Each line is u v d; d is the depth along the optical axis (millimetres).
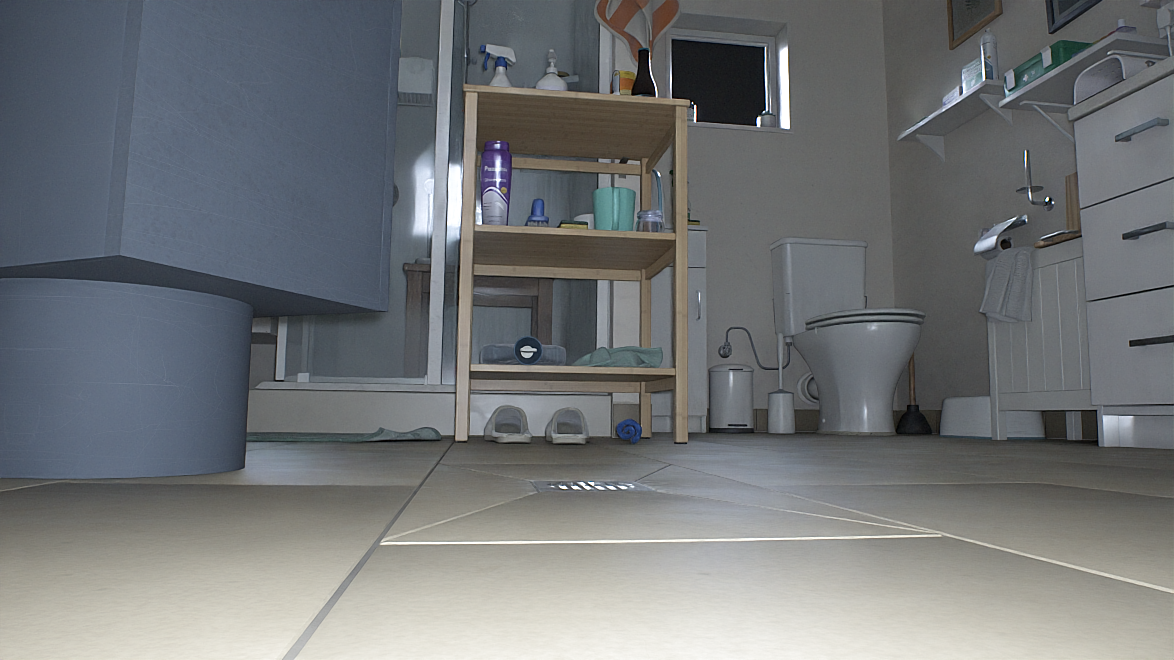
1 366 656
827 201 3364
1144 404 1580
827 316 2730
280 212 716
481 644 209
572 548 363
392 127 889
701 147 3306
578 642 212
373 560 326
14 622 215
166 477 692
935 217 3062
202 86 633
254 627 219
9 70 634
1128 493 633
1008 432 2276
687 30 3489
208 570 295
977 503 561
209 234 637
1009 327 2149
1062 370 1944
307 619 230
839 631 225
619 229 1861
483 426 2069
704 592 275
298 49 743
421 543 374
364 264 834
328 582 280
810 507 533
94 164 580
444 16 2226
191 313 727
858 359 2667
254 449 1220
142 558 315
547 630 224
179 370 714
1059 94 2220
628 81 2110
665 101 1775
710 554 351
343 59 808
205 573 289
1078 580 293
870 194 3398
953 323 2928
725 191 3301
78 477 655
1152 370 1547
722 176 3306
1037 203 2416
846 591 277
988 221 2733
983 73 2581
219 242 647
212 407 746
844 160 3397
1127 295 1715
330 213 783
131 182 569
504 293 2317
